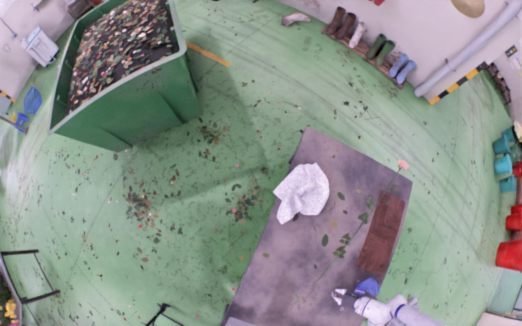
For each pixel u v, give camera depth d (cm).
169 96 112.8
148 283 144.7
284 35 200.7
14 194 140.0
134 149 166.6
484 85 241.9
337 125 181.1
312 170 105.0
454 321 141.7
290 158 169.2
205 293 147.2
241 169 168.5
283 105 181.7
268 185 167.2
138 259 148.3
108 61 88.3
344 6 170.3
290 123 178.5
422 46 144.8
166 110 123.7
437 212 171.2
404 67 189.0
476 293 150.0
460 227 169.5
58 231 143.1
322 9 193.2
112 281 141.0
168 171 164.7
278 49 195.4
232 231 158.8
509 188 159.5
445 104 203.2
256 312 91.5
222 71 186.0
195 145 170.2
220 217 160.3
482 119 212.3
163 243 153.1
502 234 171.8
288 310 92.5
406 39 153.8
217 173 166.8
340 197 105.2
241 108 178.9
